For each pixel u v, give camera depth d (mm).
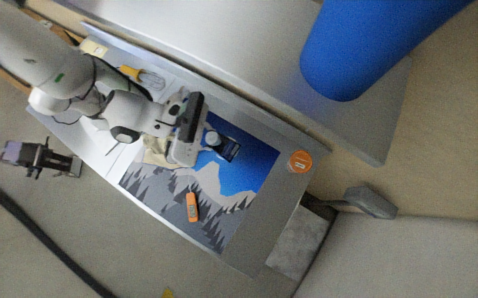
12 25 246
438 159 474
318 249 1626
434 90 330
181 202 820
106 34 904
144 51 874
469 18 225
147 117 483
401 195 787
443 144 422
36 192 1660
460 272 572
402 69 299
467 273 557
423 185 621
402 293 705
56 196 1660
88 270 1524
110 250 1576
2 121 1824
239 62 289
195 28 303
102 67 423
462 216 623
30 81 298
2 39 244
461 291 549
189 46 294
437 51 272
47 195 1658
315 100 278
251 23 308
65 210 1635
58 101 535
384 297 772
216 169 854
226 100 898
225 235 795
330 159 915
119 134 505
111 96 437
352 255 1181
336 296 1074
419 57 298
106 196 1681
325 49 213
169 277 1548
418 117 410
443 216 704
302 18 315
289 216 820
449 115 351
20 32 252
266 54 293
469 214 589
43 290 1126
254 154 871
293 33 305
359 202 836
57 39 301
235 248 787
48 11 1128
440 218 726
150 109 486
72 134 877
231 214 814
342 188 1156
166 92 932
